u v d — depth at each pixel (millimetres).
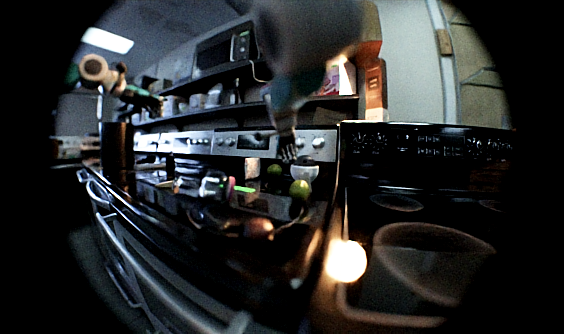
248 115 1721
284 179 713
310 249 217
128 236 367
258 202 413
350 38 109
